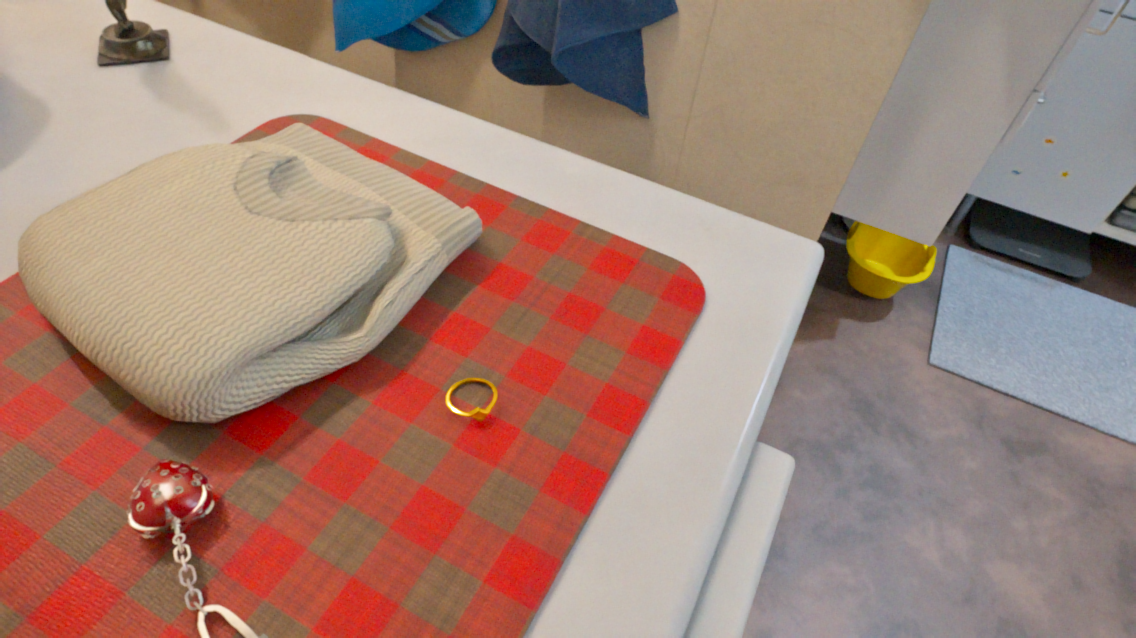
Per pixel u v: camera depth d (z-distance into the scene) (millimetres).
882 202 1265
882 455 1278
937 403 1374
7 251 289
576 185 355
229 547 212
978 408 1375
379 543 217
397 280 270
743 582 229
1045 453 1315
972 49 1032
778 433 1291
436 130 377
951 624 1076
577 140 1448
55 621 194
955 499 1229
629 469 245
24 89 368
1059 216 1558
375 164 340
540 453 244
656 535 229
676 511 236
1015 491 1251
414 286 274
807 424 1311
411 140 369
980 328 1518
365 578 209
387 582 209
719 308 304
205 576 206
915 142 1164
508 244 317
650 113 1322
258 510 221
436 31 1403
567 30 1179
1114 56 1313
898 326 1512
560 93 1387
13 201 310
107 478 223
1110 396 1417
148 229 256
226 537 214
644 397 265
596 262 314
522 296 295
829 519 1180
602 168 367
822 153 1217
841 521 1179
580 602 212
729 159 1311
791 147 1236
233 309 234
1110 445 1342
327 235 266
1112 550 1188
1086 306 1599
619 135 1390
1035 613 1100
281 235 262
